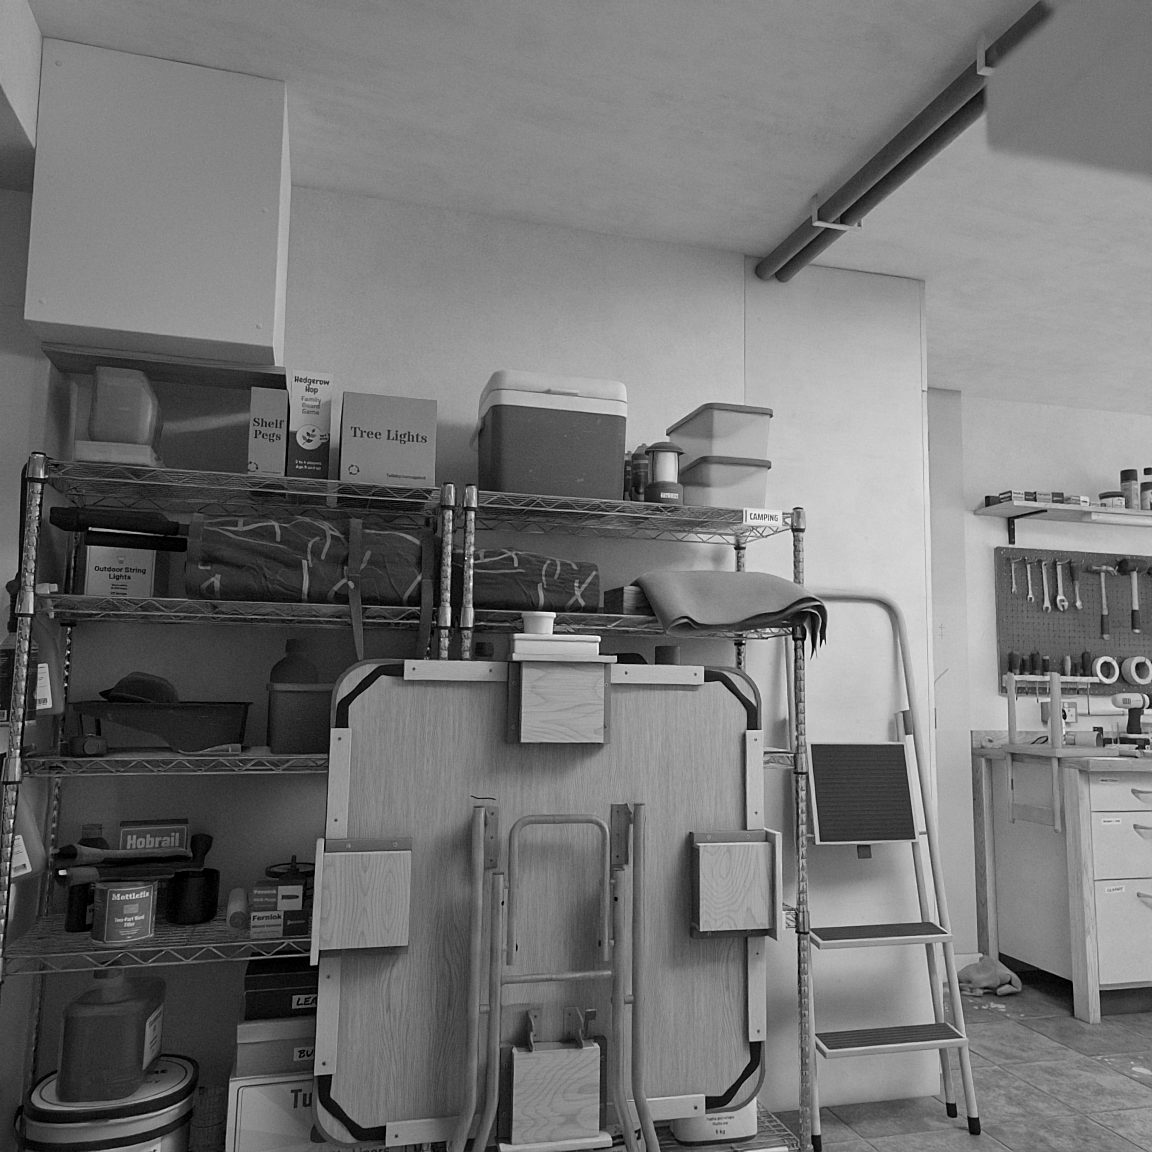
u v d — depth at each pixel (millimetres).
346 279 2435
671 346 2661
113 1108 1766
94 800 2163
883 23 1804
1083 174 2319
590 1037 1964
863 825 2549
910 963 2670
